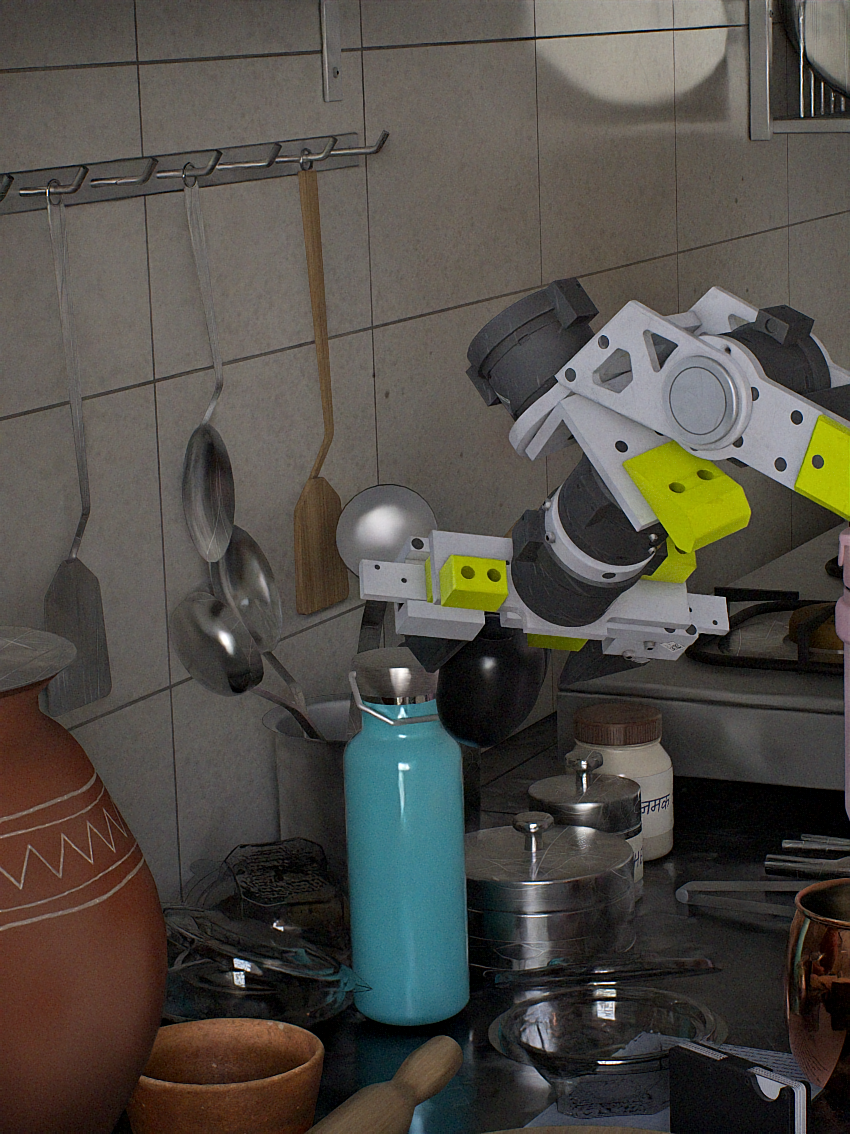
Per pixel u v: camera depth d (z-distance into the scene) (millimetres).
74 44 1735
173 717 1880
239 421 1936
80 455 1698
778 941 1824
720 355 1321
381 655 1678
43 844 1297
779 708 2061
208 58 1874
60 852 1302
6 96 1676
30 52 1695
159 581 1856
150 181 1809
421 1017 1678
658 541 1410
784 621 2285
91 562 1783
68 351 1686
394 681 1647
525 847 1808
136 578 1831
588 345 1368
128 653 1827
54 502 1743
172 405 1858
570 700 2134
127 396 1810
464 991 1695
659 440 1394
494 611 1468
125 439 1810
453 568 1449
